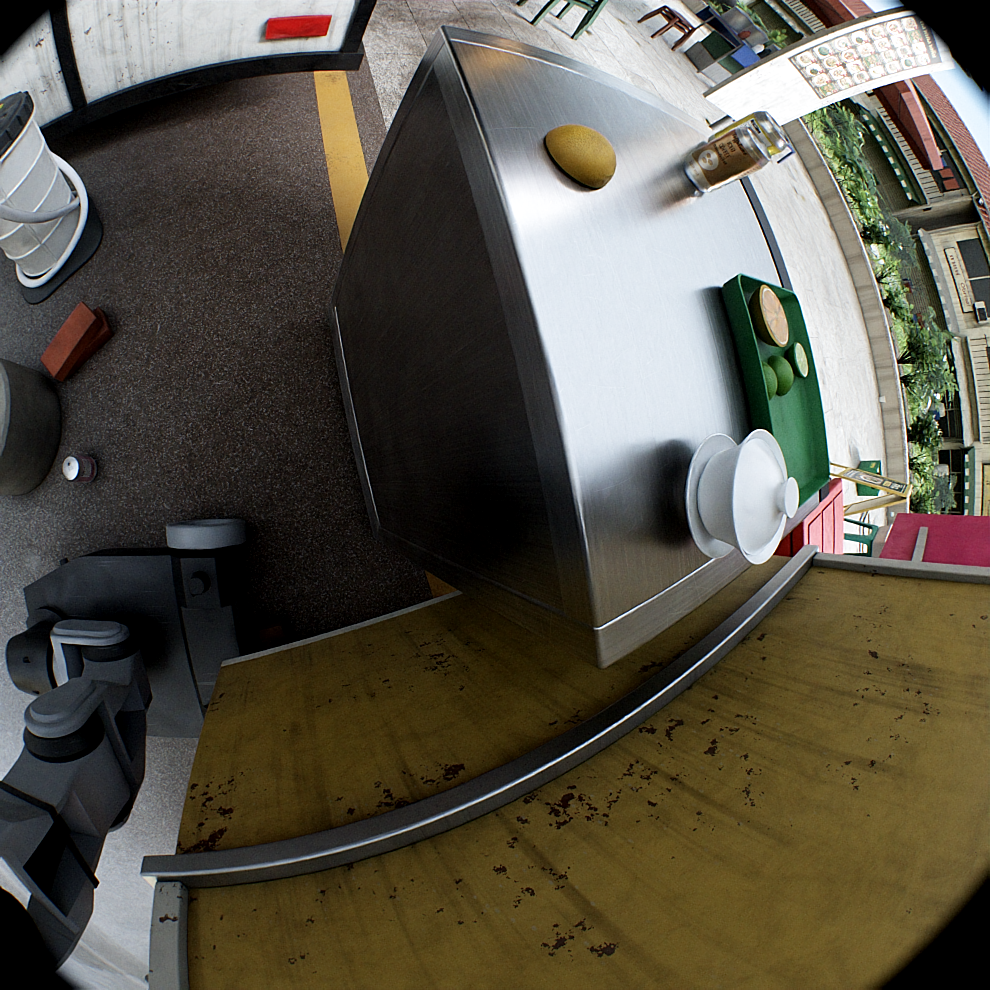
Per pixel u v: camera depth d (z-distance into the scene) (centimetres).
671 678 38.2
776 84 69.1
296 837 24.0
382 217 46.8
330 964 12.4
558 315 25.7
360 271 61.7
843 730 21.8
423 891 20.2
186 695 71.1
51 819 13.1
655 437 29.4
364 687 54.3
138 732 44.7
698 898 14.2
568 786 29.7
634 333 28.6
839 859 10.7
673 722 33.9
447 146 28.3
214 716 47.5
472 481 40.8
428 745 39.4
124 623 65.5
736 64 191.6
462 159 26.8
